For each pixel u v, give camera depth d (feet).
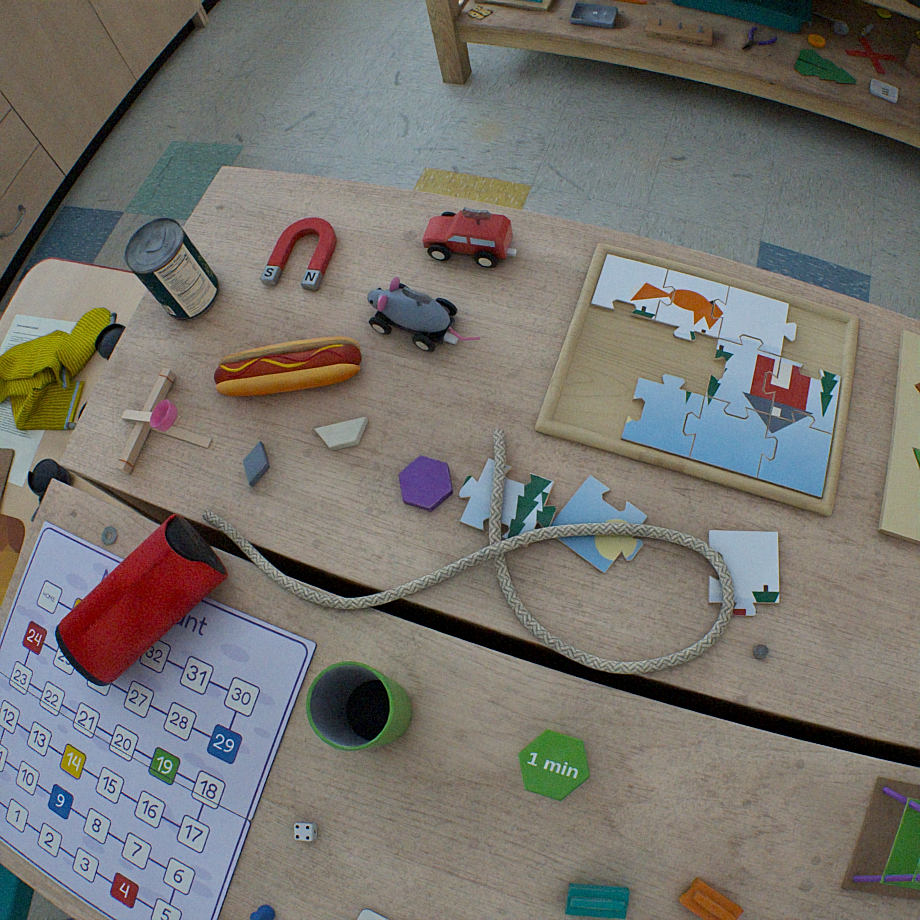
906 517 1.905
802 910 1.605
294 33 7.497
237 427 2.314
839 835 1.664
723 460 2.047
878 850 1.618
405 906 1.758
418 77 6.878
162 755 1.970
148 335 2.499
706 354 2.180
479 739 1.900
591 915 1.640
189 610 2.022
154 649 2.086
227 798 1.907
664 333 2.221
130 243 2.249
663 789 1.789
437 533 2.111
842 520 1.964
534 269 2.372
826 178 5.869
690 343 2.199
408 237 2.483
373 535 2.133
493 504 2.063
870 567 1.906
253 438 2.292
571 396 2.188
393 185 6.366
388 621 2.042
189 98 7.334
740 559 1.959
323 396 2.309
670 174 6.049
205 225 2.646
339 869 1.813
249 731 1.969
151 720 2.010
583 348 2.237
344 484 2.198
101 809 1.926
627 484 2.088
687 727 1.837
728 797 1.755
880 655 1.817
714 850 1.709
